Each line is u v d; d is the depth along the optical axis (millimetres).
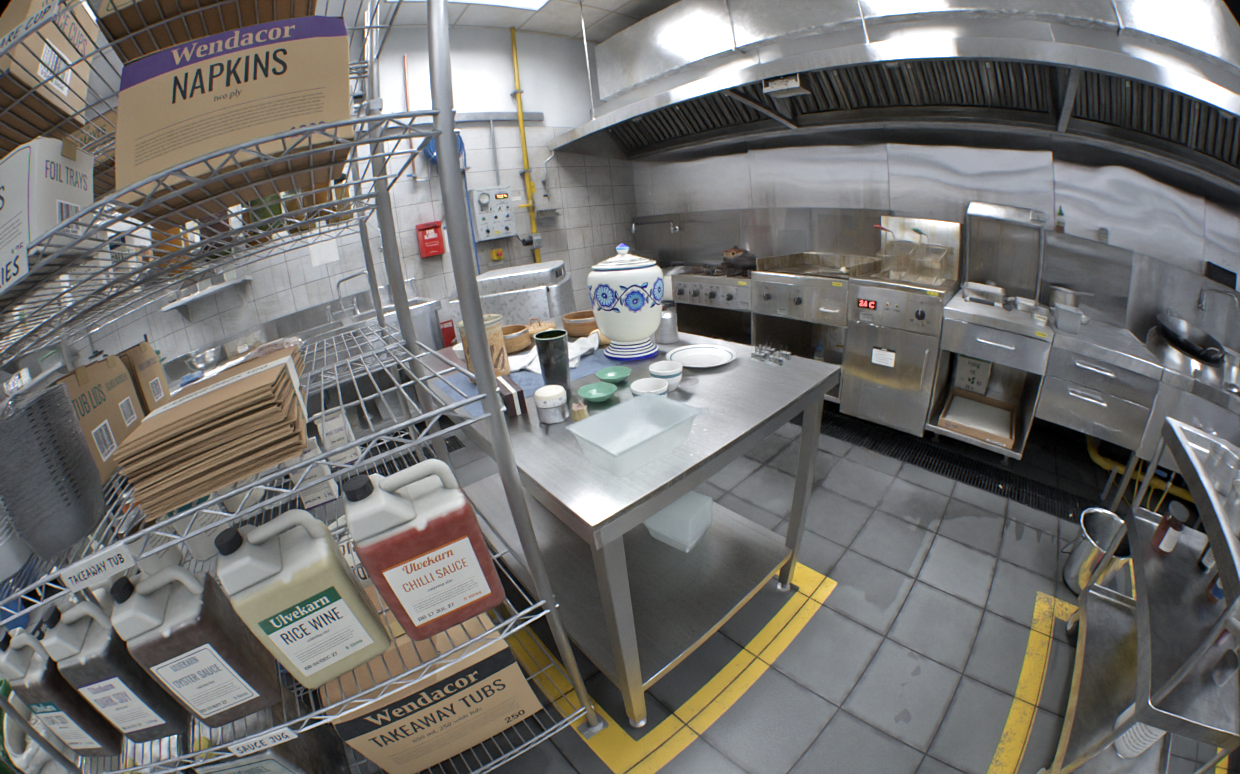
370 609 508
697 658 1061
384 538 479
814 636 1051
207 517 689
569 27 2724
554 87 3080
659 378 815
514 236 3328
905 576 1166
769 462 1972
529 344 1340
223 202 369
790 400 782
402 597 504
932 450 1864
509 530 1376
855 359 1919
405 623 518
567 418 813
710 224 3299
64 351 444
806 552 1388
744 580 1067
